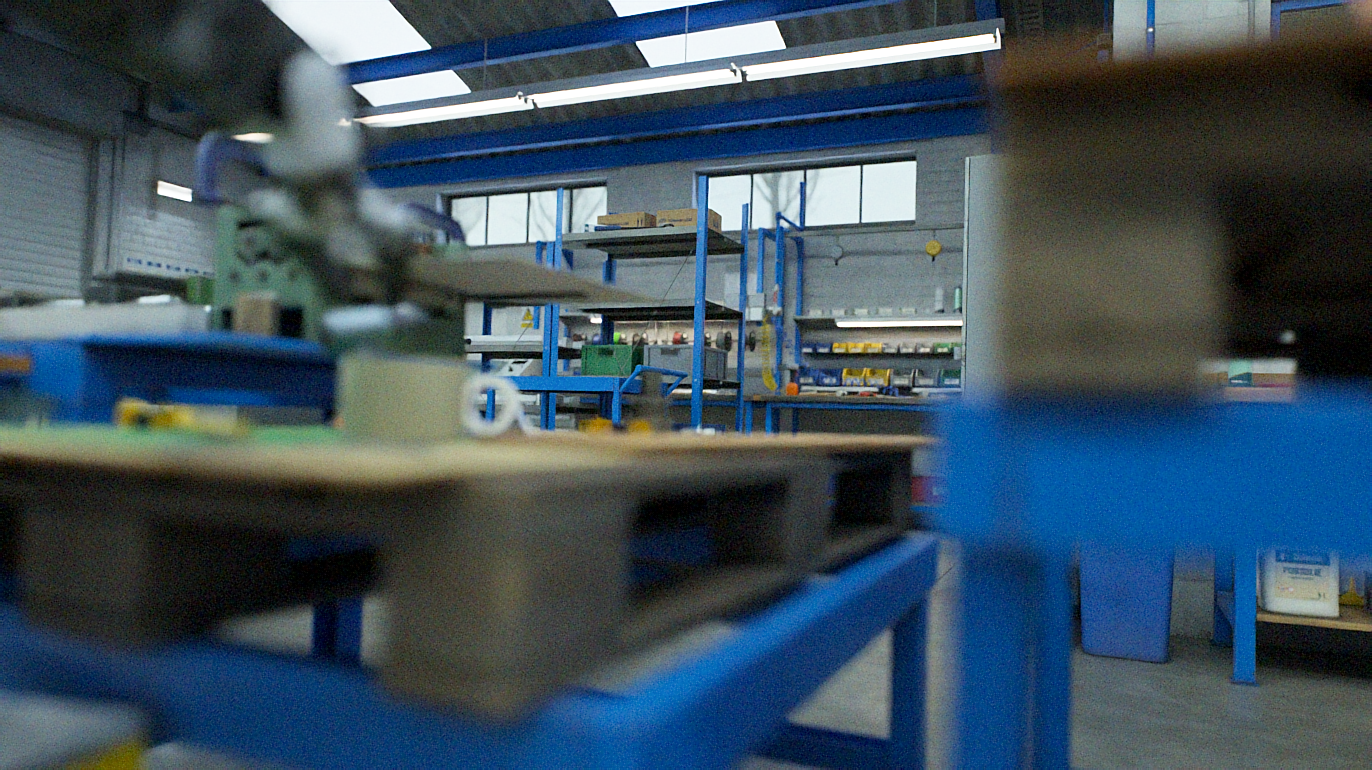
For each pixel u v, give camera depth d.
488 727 0.587
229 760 1.844
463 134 7.945
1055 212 0.447
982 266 3.679
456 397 0.871
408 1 6.536
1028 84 0.440
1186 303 0.422
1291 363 3.173
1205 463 0.433
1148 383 0.430
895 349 6.582
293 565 0.934
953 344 6.436
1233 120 0.420
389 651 0.580
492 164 8.282
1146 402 0.444
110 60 0.582
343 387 0.858
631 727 0.547
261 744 0.664
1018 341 0.454
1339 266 0.755
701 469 0.796
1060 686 1.312
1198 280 0.421
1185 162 0.427
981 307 3.673
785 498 1.034
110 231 7.595
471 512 0.560
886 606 1.171
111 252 7.633
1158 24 3.391
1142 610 2.885
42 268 7.101
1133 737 2.159
